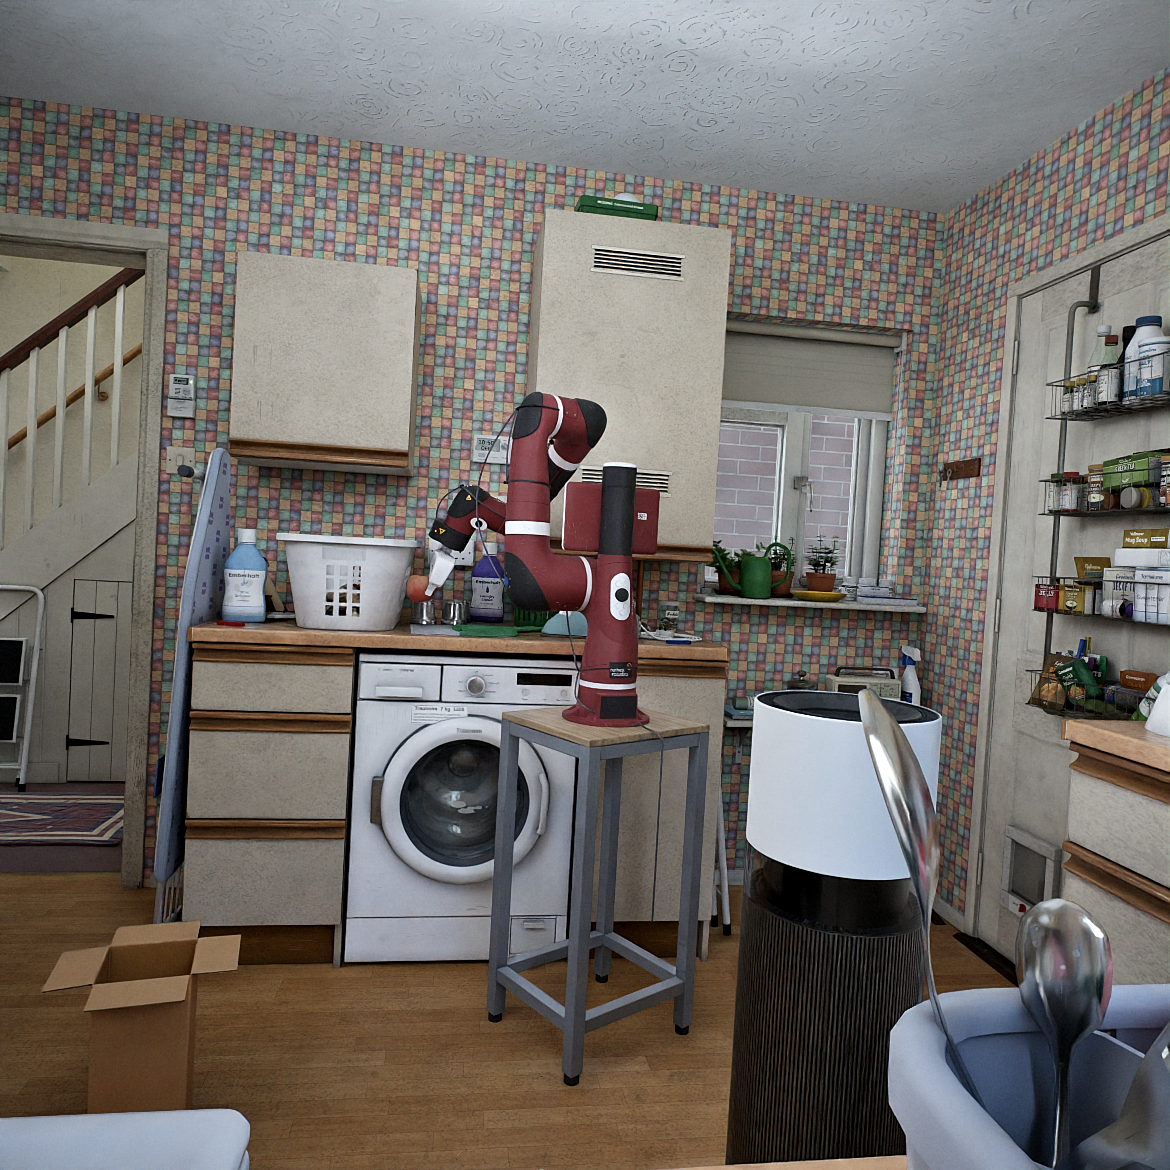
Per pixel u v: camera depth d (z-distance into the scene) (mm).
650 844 2389
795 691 1259
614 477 2005
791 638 3039
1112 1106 277
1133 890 1374
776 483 3199
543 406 2001
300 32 2179
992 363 2749
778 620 3029
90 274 4487
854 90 2302
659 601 2962
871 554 3223
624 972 2356
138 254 2703
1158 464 1982
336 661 2239
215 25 2169
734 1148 1143
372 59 2283
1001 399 2670
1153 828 1333
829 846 1044
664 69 2253
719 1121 1755
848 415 3106
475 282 2827
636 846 2383
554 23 2083
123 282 3719
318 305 2450
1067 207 2441
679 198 2919
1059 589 2202
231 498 2737
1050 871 2353
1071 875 1499
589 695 2003
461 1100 1776
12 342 4443
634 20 2053
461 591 2858
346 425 2474
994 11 1947
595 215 2500
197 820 2197
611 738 1852
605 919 2278
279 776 2230
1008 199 2710
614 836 2282
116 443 3752
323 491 2779
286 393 2446
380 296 2475
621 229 2513
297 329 2444
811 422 3210
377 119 2608
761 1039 1099
